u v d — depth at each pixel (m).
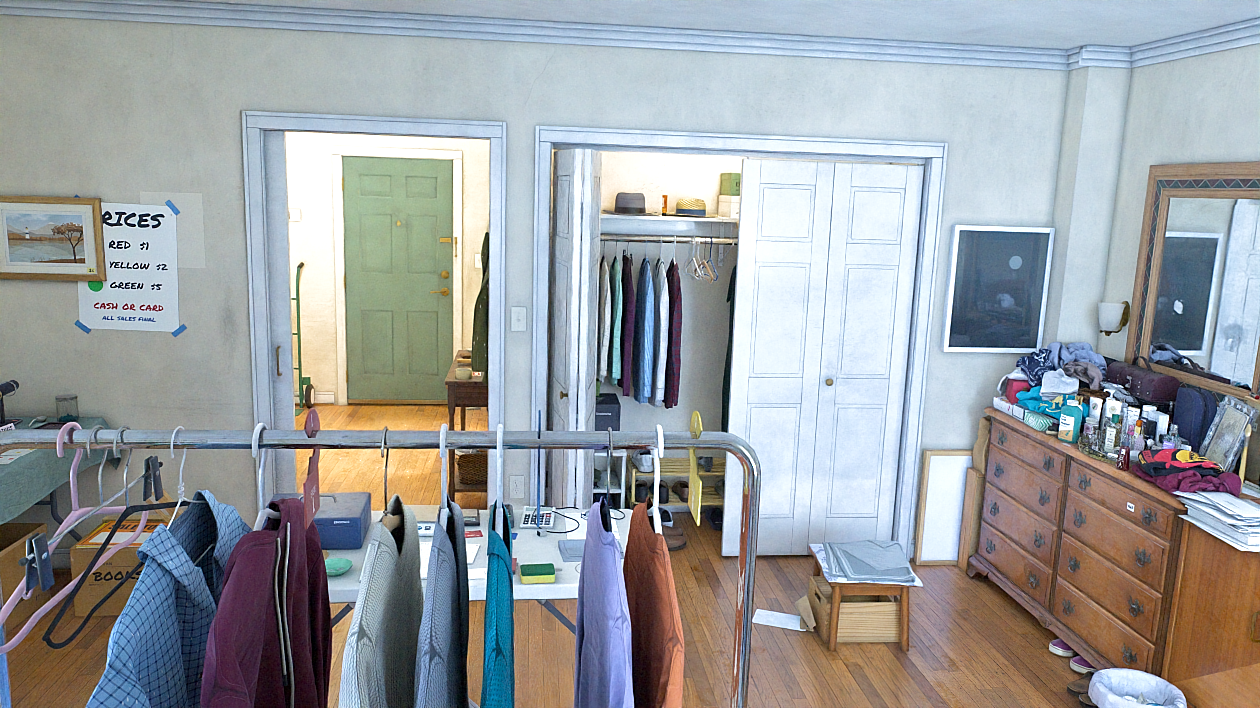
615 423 4.833
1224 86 3.634
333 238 7.267
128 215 3.978
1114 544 3.436
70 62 3.846
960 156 4.347
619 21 3.932
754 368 4.466
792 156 4.304
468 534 2.880
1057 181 4.411
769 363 4.470
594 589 1.259
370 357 7.470
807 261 4.399
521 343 4.272
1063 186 4.361
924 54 4.212
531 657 3.592
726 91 4.170
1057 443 3.784
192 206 4.002
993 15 3.534
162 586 1.063
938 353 4.513
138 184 3.961
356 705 0.984
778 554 4.657
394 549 1.161
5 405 4.064
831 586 3.781
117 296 4.033
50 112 3.871
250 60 3.922
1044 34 3.894
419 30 3.966
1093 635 3.555
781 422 4.532
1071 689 3.448
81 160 3.919
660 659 1.068
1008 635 3.910
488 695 1.008
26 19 3.798
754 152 4.280
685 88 4.147
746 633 1.266
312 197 7.194
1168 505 3.165
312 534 1.381
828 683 3.476
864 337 4.501
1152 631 3.225
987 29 3.825
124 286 4.028
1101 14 3.447
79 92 3.870
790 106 4.215
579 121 4.121
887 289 4.470
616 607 1.061
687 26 3.995
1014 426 4.111
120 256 4.004
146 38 3.862
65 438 1.117
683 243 4.709
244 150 3.967
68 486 4.158
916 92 4.269
